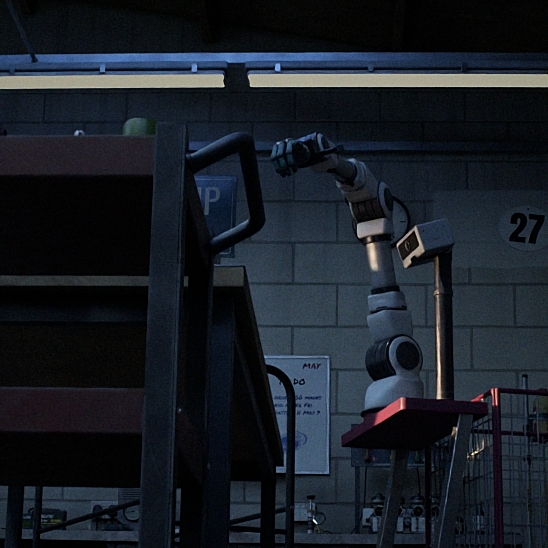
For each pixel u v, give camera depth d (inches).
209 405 84.39
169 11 304.19
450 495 130.38
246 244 289.57
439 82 241.61
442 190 291.26
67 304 95.31
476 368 279.84
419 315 283.61
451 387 134.89
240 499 274.20
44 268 85.66
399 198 291.13
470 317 282.99
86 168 70.98
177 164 70.66
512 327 282.16
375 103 297.66
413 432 142.18
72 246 81.52
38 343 108.65
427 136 294.87
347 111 297.38
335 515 272.47
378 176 292.74
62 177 71.03
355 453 267.72
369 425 140.85
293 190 292.77
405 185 291.92
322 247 288.68
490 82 241.17
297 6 290.30
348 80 241.56
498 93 297.16
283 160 128.83
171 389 67.27
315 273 287.10
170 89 300.54
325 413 277.96
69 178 71.12
